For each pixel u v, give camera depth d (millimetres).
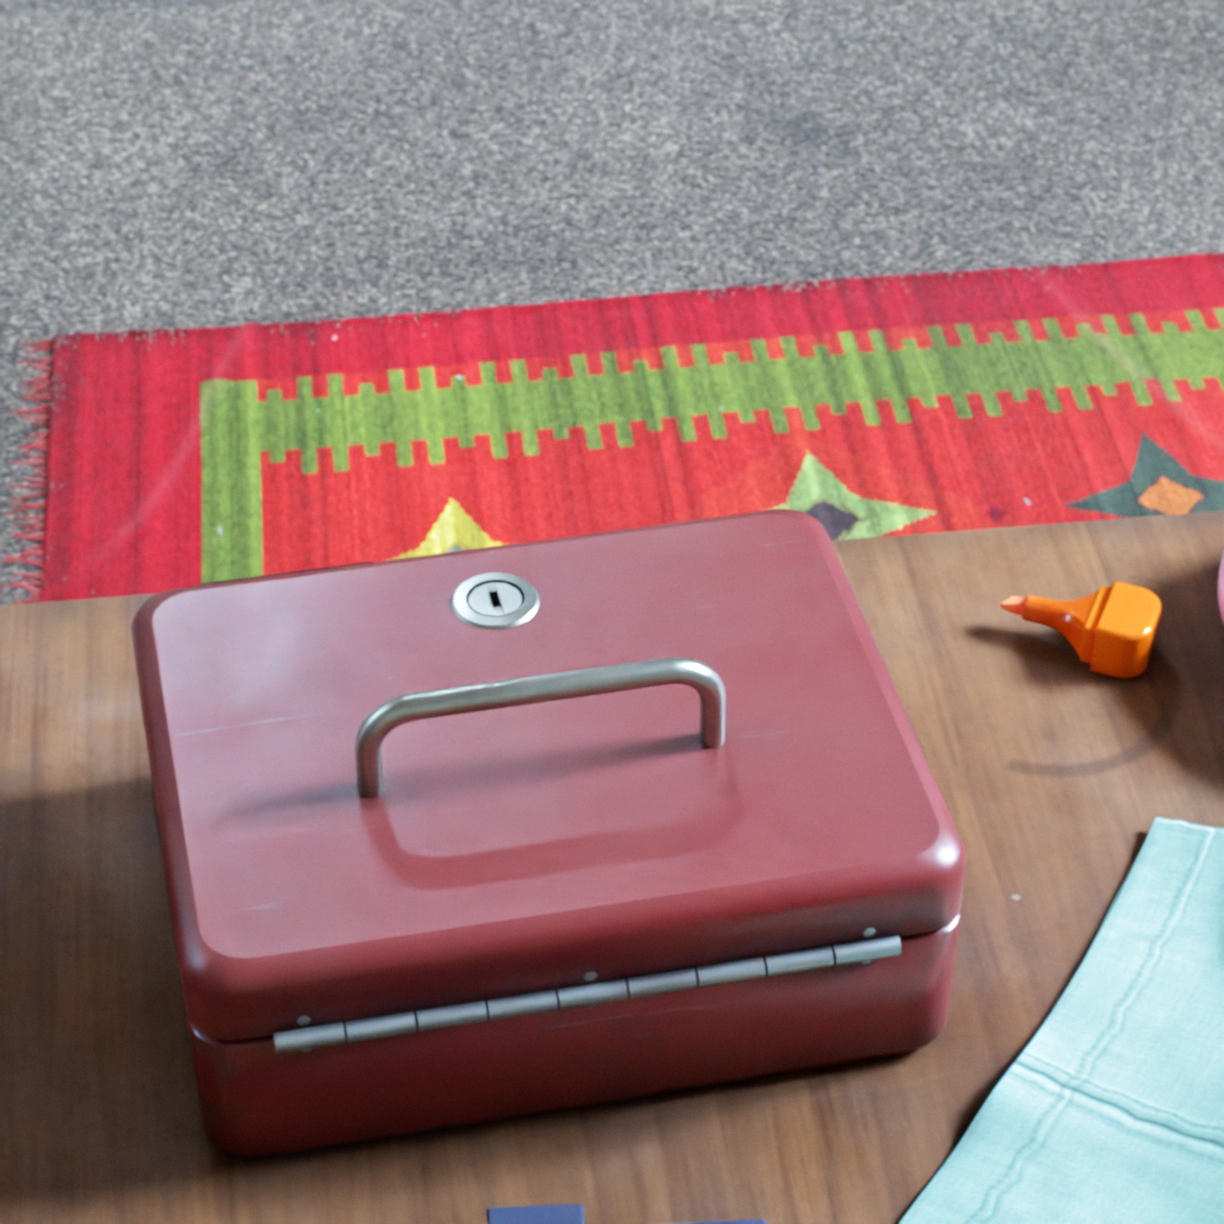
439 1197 745
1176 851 837
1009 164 2540
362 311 2362
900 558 944
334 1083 737
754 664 795
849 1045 771
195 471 2192
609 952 728
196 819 748
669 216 2472
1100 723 884
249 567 2106
